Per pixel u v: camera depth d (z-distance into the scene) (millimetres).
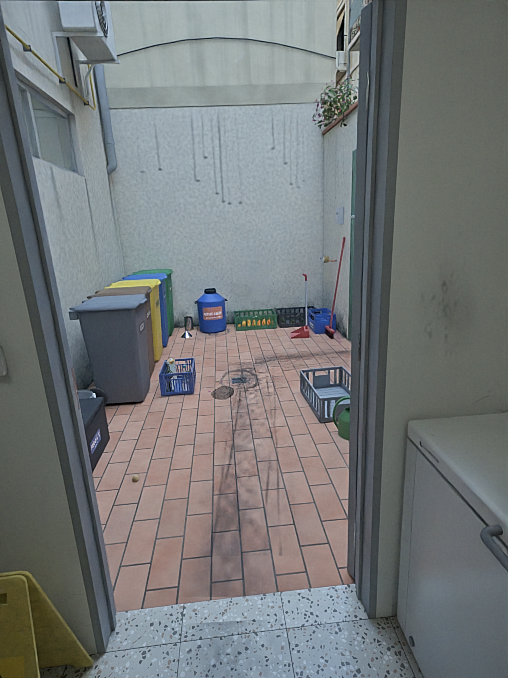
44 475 1236
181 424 3043
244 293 5898
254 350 4711
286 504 2132
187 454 2641
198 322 5958
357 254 1315
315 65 5165
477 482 951
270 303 5974
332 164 5100
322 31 5070
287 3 4957
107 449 2754
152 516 2096
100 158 4870
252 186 5495
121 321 3179
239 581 1695
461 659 1060
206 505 2155
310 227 5716
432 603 1193
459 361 1252
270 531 1954
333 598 1601
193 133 5252
